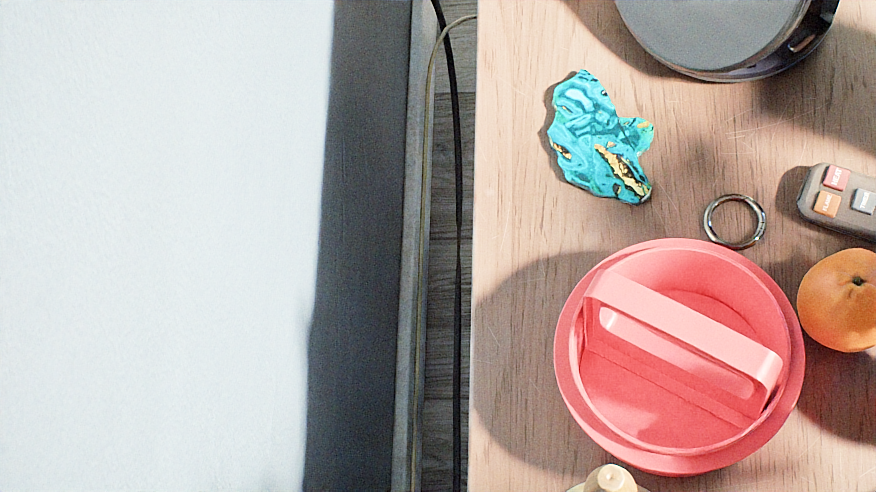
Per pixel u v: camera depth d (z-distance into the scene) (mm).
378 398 1282
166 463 654
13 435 484
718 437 818
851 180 863
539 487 820
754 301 812
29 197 501
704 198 883
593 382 838
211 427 730
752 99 907
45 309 514
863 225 851
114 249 589
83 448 549
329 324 1055
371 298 1252
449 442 1477
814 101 903
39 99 512
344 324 1117
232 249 779
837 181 860
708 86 914
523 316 863
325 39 1059
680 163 894
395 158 1417
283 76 914
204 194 725
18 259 491
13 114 489
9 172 485
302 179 967
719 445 759
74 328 542
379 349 1292
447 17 1686
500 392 845
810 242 865
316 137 1018
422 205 1451
